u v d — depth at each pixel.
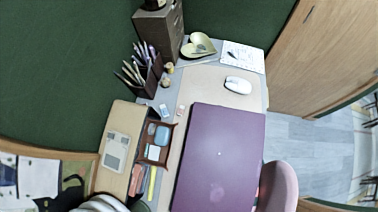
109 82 0.315
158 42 0.410
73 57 0.187
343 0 0.155
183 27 0.521
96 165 0.262
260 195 0.422
